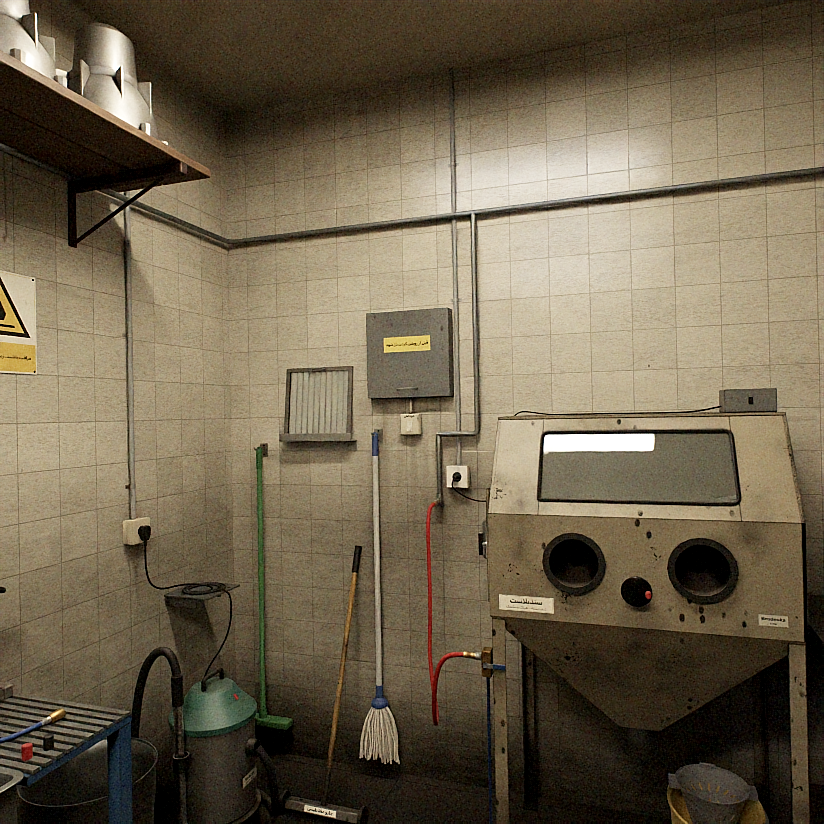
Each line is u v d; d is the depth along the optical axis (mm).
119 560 2304
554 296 2495
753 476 1789
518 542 1923
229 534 2939
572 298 2473
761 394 1892
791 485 1746
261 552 2855
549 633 1922
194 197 2749
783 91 2241
